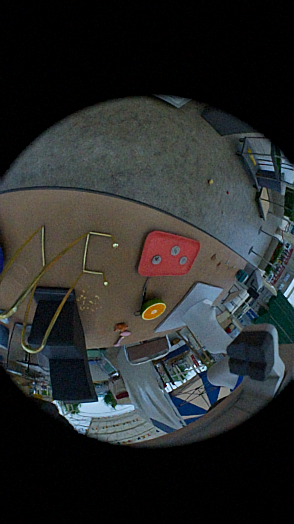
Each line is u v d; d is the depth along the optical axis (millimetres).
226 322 2371
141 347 825
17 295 121
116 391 4595
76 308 202
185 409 1353
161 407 686
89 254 166
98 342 363
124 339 424
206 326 379
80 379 118
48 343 94
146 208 161
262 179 676
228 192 914
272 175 480
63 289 171
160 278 273
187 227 214
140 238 189
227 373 224
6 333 107
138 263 220
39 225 99
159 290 301
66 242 137
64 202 102
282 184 415
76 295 200
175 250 231
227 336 324
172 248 226
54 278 156
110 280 216
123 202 141
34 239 104
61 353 117
